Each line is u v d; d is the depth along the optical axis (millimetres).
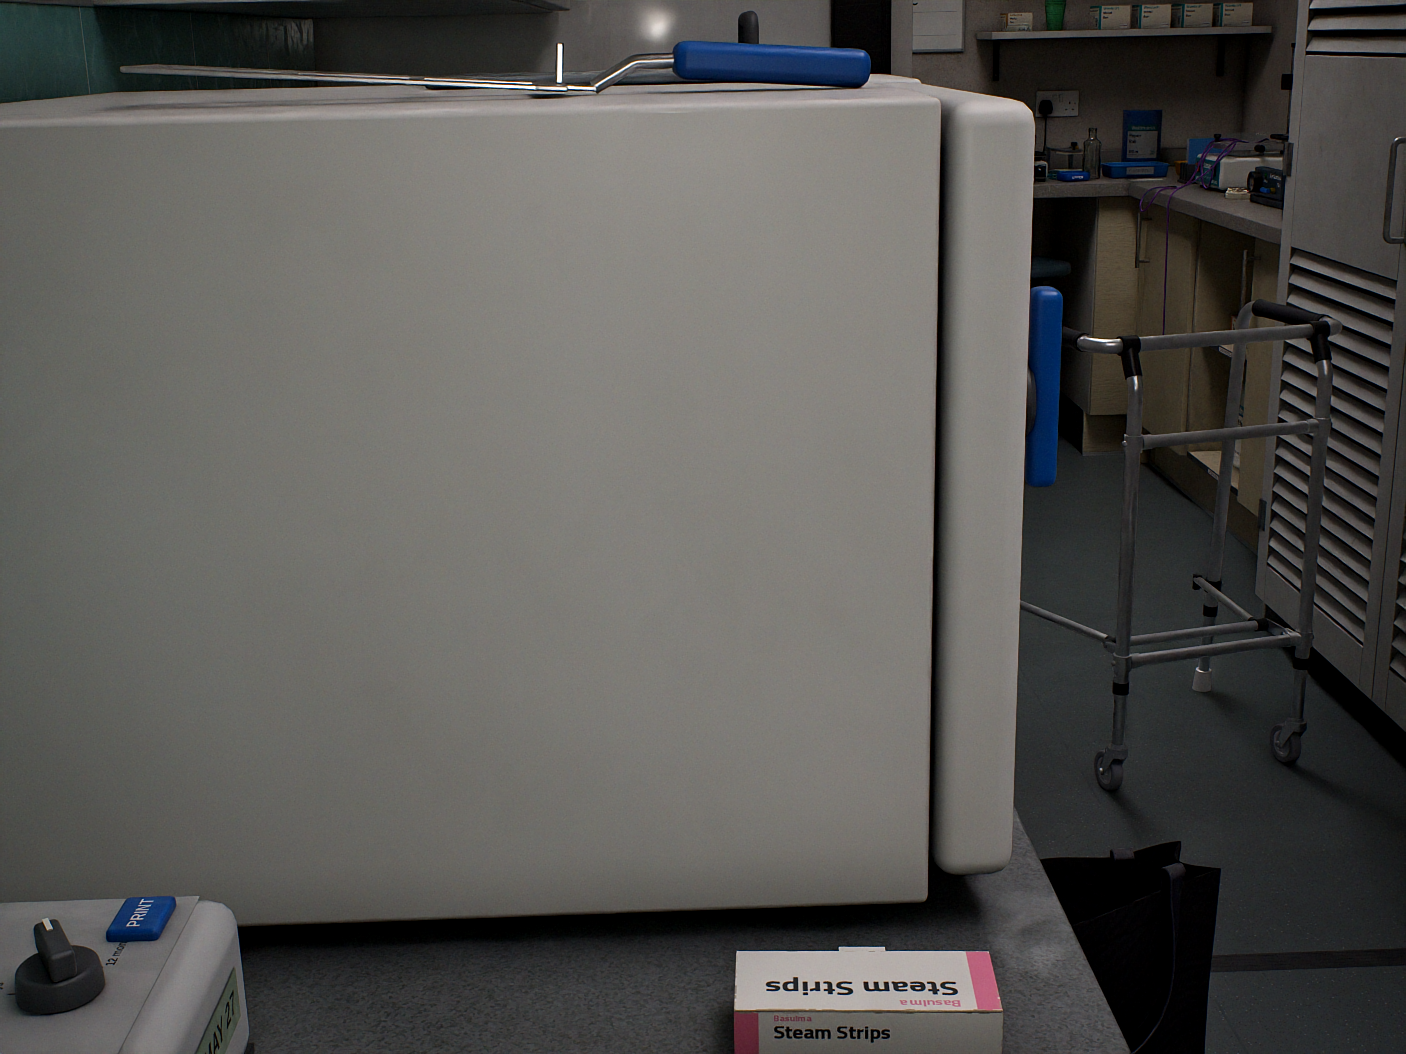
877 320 783
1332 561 3488
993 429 799
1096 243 5342
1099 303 5384
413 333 778
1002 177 766
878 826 856
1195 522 4812
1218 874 1933
